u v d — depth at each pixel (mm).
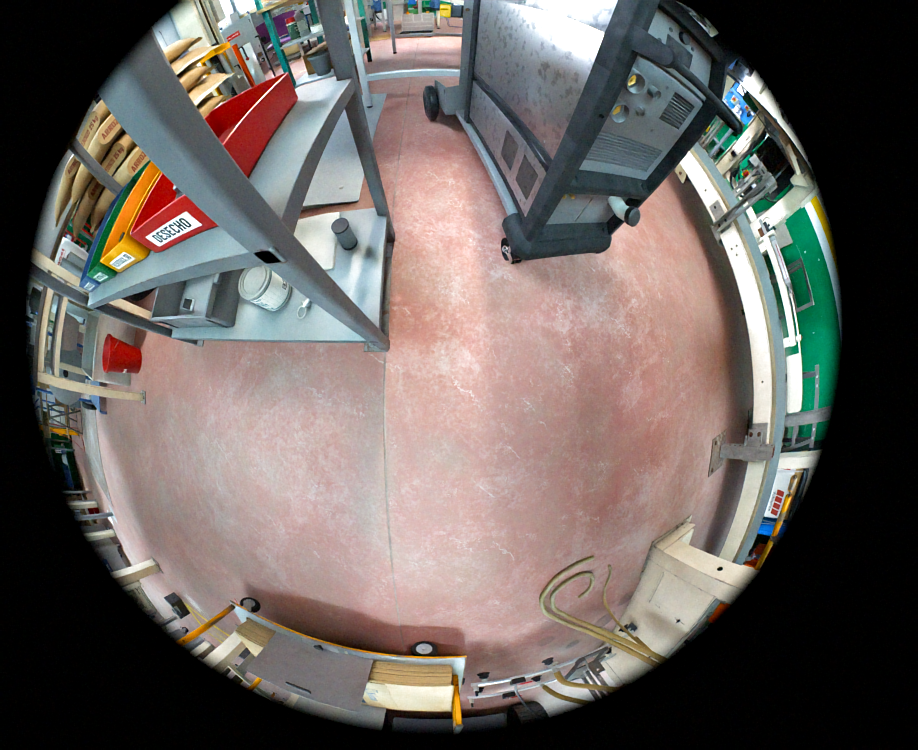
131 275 160
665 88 136
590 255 734
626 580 387
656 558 360
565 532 502
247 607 289
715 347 634
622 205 444
